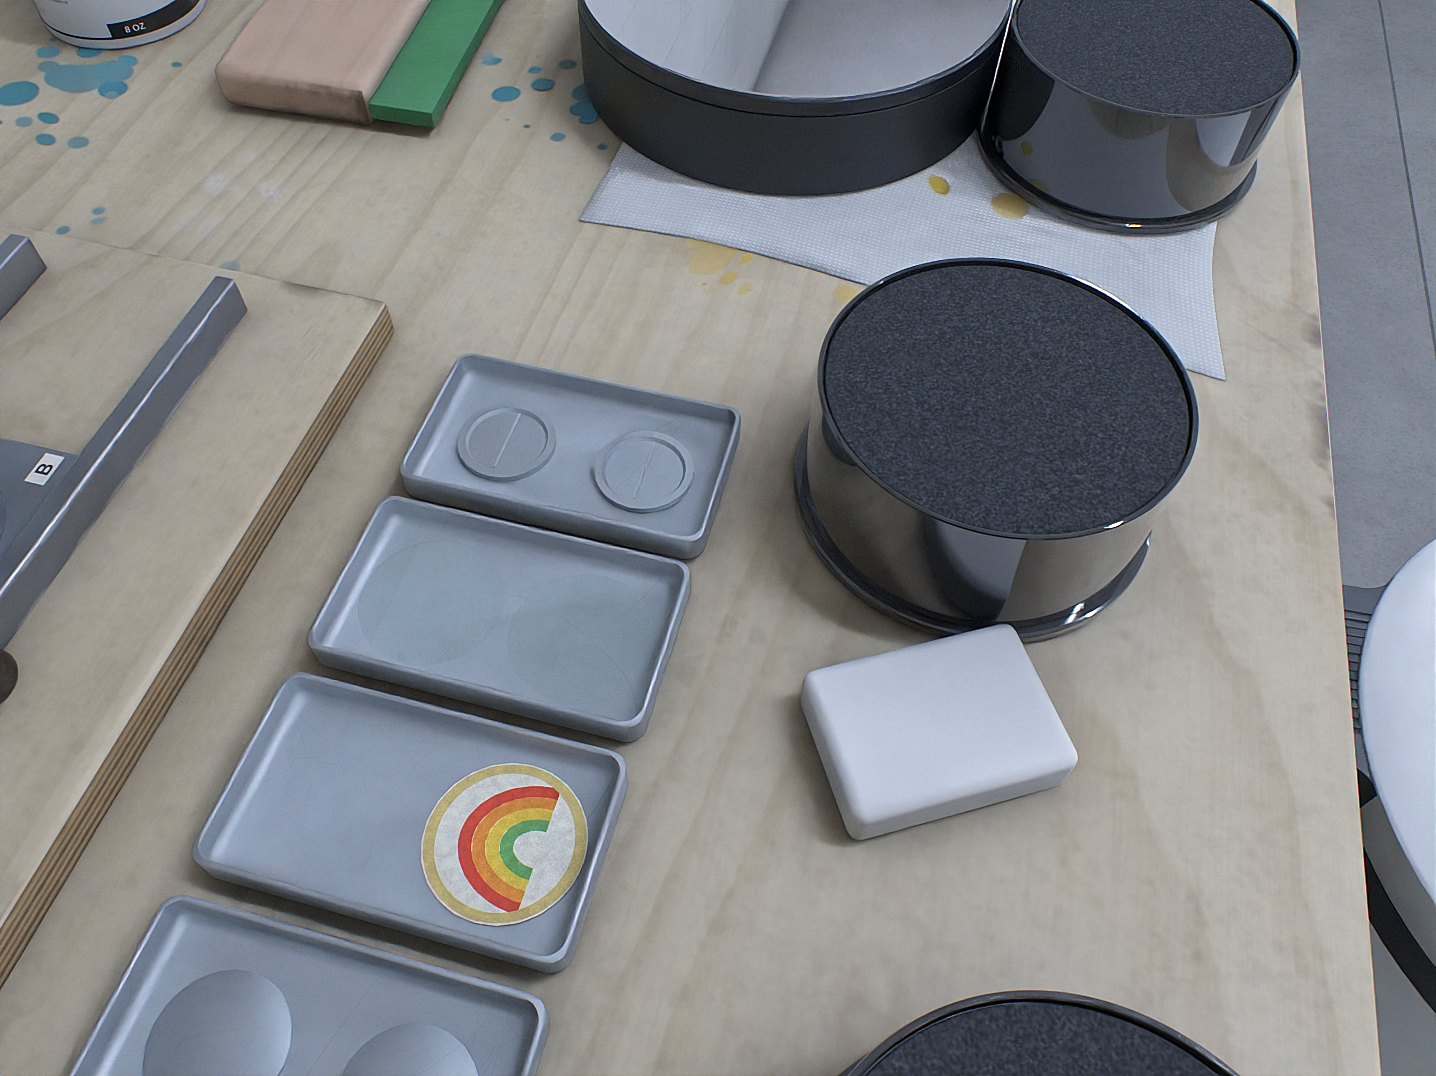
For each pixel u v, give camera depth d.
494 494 0.378
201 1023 0.287
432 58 0.525
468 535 0.380
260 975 0.296
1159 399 0.351
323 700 0.343
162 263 0.436
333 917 0.310
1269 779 0.338
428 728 0.339
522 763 0.333
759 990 0.301
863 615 0.369
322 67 0.506
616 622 0.361
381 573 0.370
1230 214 0.491
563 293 0.456
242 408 0.393
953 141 0.503
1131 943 0.309
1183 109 0.440
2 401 0.394
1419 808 0.500
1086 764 0.340
